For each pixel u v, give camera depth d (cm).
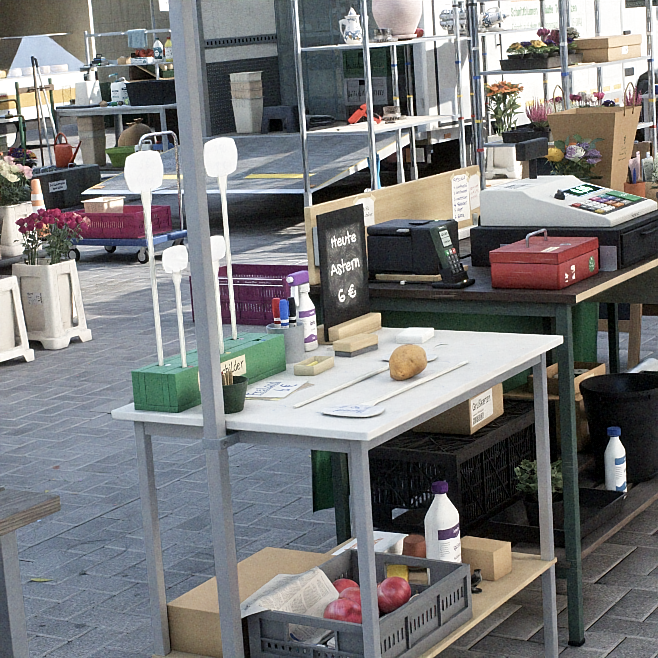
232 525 322.4
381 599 340.1
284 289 846.2
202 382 316.0
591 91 1592.0
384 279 422.3
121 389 728.9
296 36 1097.7
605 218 416.3
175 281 329.4
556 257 388.8
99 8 2717.8
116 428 658.3
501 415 460.4
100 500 560.0
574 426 394.7
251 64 1473.9
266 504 542.0
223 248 343.1
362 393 334.1
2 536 213.0
